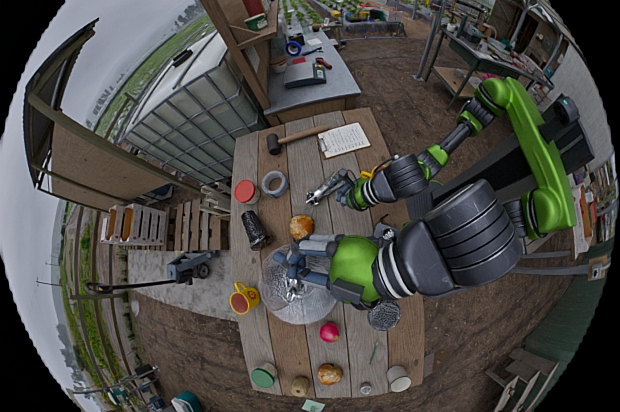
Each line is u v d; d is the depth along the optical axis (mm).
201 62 558
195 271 1294
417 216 1019
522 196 216
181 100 591
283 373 447
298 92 805
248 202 663
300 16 2754
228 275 1433
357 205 354
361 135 691
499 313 701
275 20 481
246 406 888
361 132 696
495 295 791
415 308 443
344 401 810
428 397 603
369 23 2050
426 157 461
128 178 1036
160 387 994
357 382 383
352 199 358
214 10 285
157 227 1673
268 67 960
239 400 928
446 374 665
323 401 845
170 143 819
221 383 1033
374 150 661
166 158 979
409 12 2471
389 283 121
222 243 1430
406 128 1515
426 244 111
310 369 440
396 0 2696
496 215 67
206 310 1357
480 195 76
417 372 339
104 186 1006
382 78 1815
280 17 928
